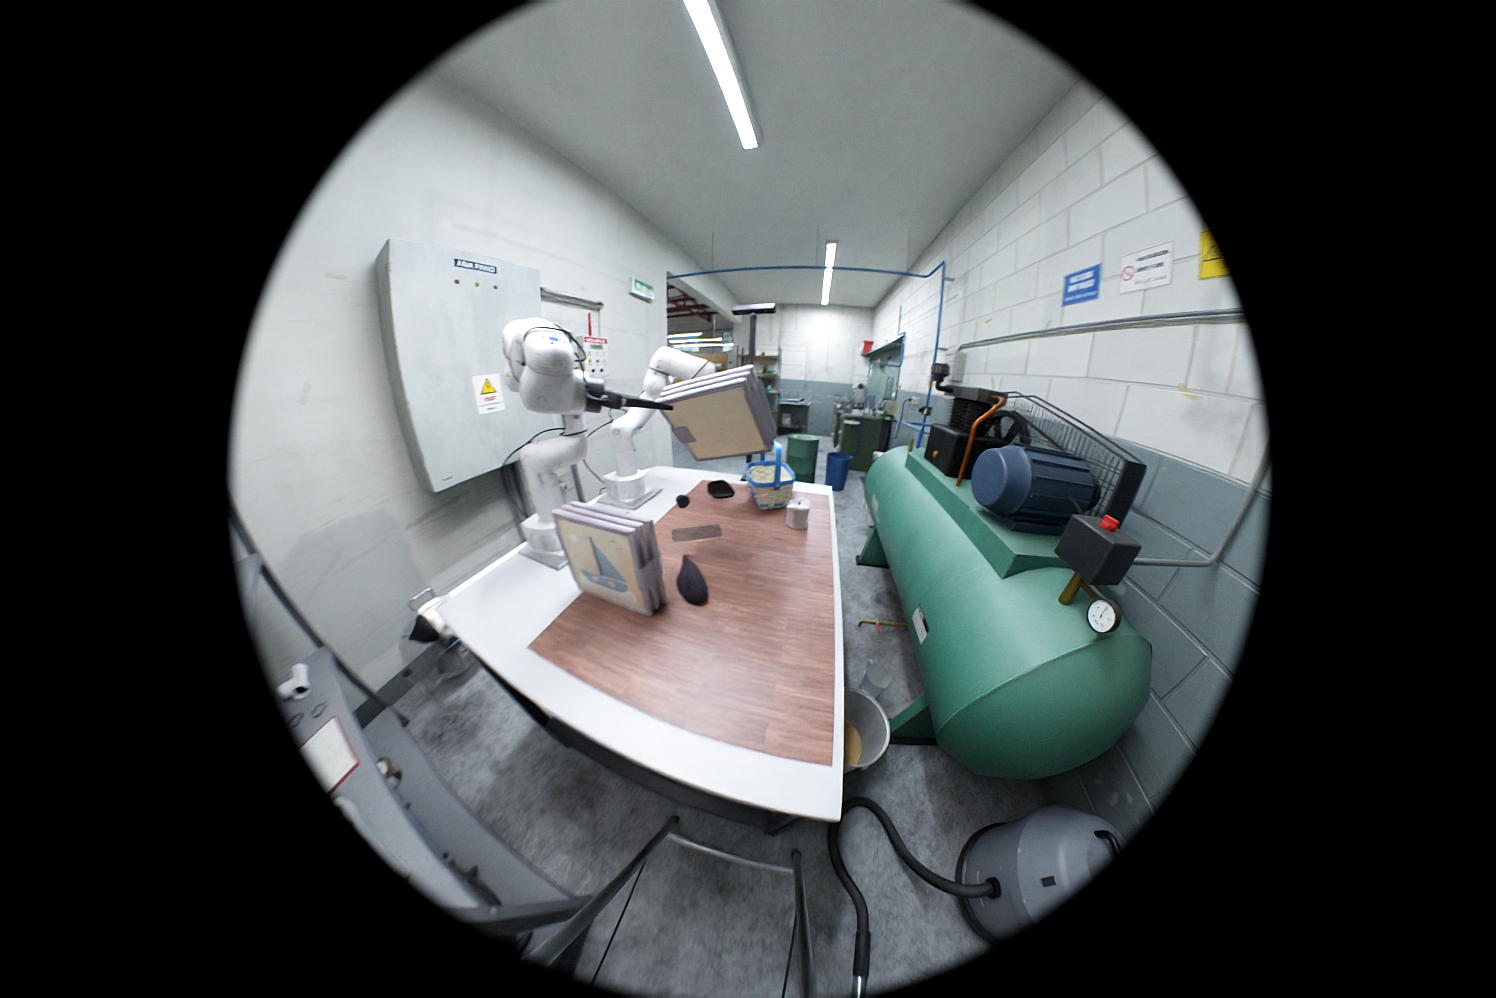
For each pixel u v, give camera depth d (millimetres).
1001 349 1166
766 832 463
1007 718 326
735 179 1426
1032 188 651
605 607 474
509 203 821
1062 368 750
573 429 591
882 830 479
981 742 353
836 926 254
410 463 730
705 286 3335
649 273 2142
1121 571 271
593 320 1664
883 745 605
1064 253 611
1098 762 303
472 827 297
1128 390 462
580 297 1436
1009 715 325
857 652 1156
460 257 620
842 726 292
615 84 580
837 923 261
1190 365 246
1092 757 227
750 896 342
